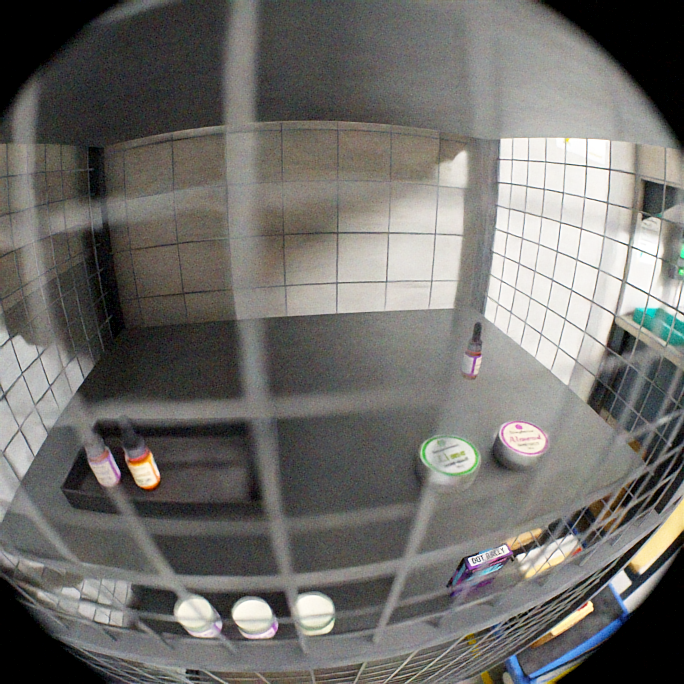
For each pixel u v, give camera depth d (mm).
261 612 465
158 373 509
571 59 132
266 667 176
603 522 185
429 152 632
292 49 198
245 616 454
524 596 208
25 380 339
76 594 355
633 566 690
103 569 217
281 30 161
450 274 759
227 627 476
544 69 167
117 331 652
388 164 635
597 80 147
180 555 245
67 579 318
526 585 217
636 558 711
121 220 595
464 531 271
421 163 641
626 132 238
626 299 860
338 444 383
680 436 250
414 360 551
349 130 572
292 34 169
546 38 52
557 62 146
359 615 515
